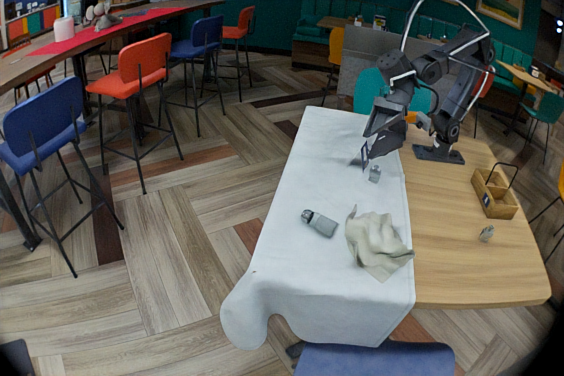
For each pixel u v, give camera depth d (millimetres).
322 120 1025
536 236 1478
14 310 911
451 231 611
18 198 1571
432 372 543
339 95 1999
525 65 3062
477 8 3055
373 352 630
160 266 1347
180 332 1070
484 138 2658
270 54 4382
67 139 1067
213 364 964
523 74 2576
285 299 546
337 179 763
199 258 1415
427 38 3001
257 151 2219
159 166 2008
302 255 562
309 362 606
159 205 1699
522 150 2368
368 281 509
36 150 871
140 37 4453
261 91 3153
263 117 2664
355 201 696
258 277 520
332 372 587
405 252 527
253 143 2306
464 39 647
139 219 1590
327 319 537
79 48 1350
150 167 1993
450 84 1708
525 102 3014
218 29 2153
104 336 975
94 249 1366
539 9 2594
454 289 477
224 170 2014
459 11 3210
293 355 990
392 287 495
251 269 528
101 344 938
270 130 2480
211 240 1518
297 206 676
